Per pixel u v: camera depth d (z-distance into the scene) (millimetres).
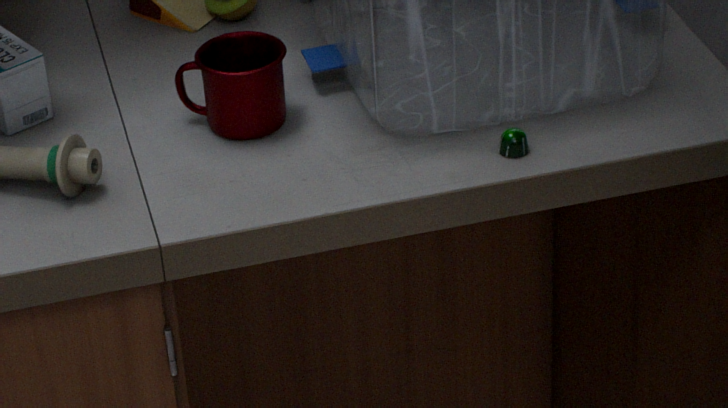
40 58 1811
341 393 2539
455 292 2478
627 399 2270
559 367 2549
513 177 1682
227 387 2493
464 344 2533
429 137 1754
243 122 1763
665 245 2028
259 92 1747
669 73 1813
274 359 2482
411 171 1707
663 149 1698
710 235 1887
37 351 1705
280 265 2396
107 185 1736
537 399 2617
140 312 1703
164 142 1792
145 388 1755
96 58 1950
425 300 2476
